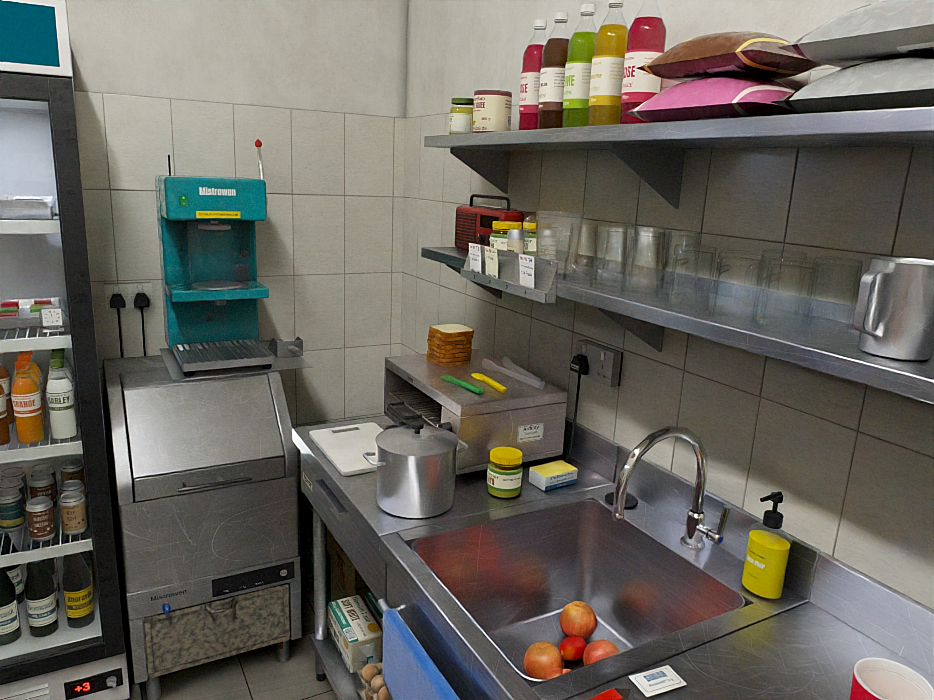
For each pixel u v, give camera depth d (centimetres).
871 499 116.7
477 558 152.0
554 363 194.0
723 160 137.7
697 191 144.2
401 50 260.7
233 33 231.8
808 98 97.4
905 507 111.8
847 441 119.7
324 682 220.9
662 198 153.0
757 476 136.9
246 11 232.1
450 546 147.7
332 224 263.4
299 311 265.3
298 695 214.9
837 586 121.9
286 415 215.4
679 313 119.3
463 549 149.6
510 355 214.1
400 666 127.4
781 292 128.5
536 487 169.5
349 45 251.0
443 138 189.1
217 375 215.8
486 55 212.8
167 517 195.5
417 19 252.0
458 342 197.9
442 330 197.4
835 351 96.2
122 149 223.9
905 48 87.6
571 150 179.6
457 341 197.7
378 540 144.4
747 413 137.7
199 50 228.1
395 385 208.2
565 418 189.5
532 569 160.6
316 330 270.4
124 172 225.7
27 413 184.0
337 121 255.0
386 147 266.4
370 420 209.9
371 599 219.3
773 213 128.8
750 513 138.9
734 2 132.9
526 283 154.7
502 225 177.0
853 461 119.0
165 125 228.2
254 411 211.4
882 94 88.4
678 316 119.1
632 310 129.1
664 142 126.5
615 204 166.6
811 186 121.6
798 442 128.2
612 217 167.9
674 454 156.2
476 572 152.7
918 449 109.3
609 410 174.9
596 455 178.6
